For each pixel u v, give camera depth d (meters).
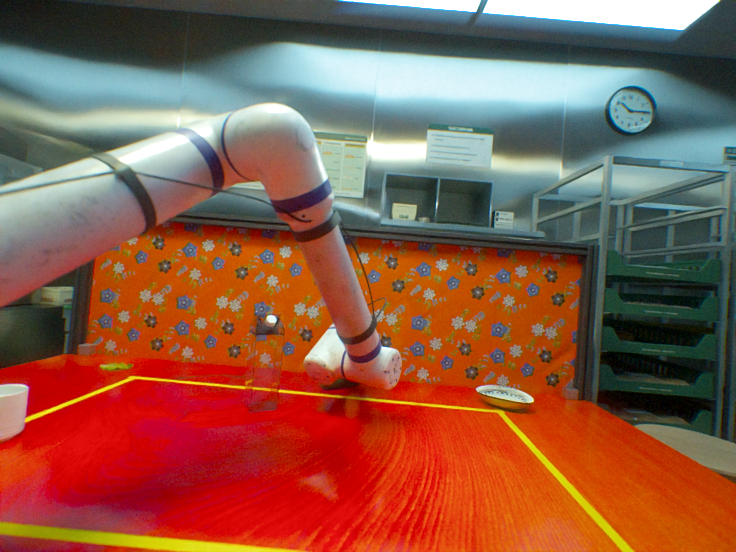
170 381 1.087
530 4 1.983
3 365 1.534
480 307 1.308
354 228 1.287
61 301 1.831
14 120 2.247
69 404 0.857
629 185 2.258
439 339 1.308
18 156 2.006
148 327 1.332
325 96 2.262
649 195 1.969
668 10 1.945
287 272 1.327
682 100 2.274
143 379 1.085
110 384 1.018
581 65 2.277
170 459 0.654
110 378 1.069
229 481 0.601
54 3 2.269
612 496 0.654
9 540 0.441
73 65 2.259
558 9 2.001
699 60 2.282
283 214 0.614
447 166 2.254
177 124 2.250
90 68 2.259
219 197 2.241
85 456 0.640
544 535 0.532
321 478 0.633
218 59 2.265
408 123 2.261
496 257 1.312
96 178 0.449
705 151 2.266
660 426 1.275
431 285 1.314
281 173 0.563
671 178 2.260
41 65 2.258
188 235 1.339
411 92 2.266
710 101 2.275
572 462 0.776
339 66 2.268
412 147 2.256
